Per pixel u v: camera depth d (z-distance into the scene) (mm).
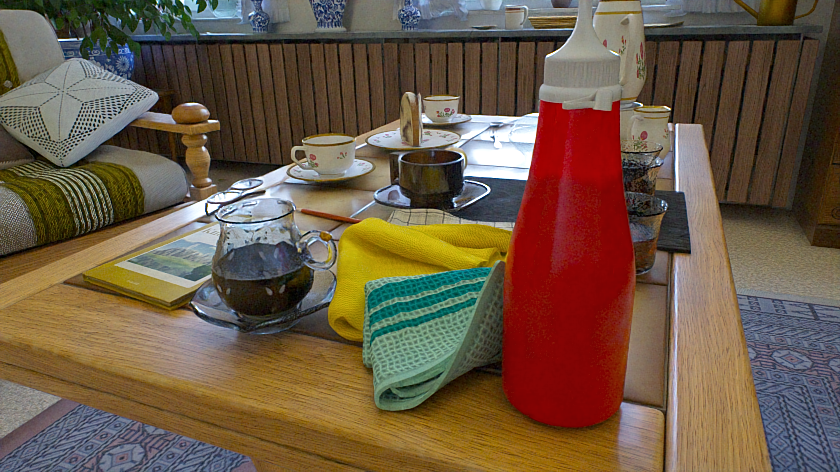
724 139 2210
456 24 2729
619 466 346
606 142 327
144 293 562
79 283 611
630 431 374
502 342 401
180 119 1677
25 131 1652
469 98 2541
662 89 2234
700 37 2364
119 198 1535
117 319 534
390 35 2571
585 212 332
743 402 398
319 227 750
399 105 2687
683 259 623
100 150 1800
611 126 327
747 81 2117
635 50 1106
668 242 658
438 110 1334
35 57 1859
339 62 2742
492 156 1086
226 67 2983
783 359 1410
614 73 321
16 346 506
